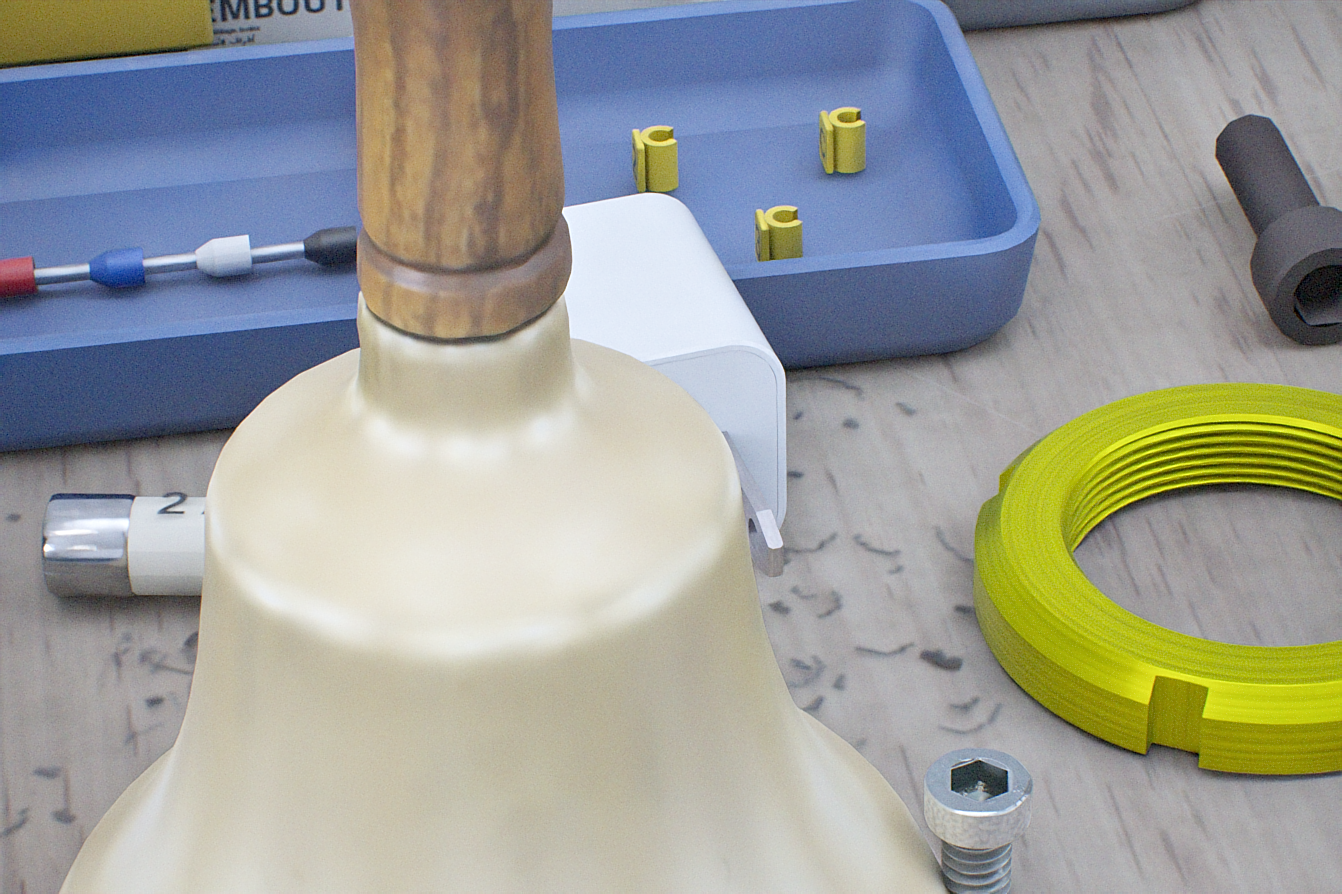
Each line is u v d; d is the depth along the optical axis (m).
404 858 0.321
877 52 0.477
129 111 0.467
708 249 0.409
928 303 0.431
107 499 0.402
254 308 0.445
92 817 0.378
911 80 0.476
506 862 0.321
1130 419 0.411
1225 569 0.406
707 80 0.475
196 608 0.405
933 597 0.403
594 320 0.395
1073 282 0.451
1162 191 0.466
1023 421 0.428
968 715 0.388
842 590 0.405
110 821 0.364
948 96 0.463
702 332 0.393
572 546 0.316
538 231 0.310
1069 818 0.375
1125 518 0.413
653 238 0.408
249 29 0.480
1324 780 0.378
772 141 0.472
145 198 0.465
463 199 0.305
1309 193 0.446
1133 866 0.369
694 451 0.328
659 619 0.318
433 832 0.320
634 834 0.324
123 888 0.348
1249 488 0.417
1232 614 0.400
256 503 0.323
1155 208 0.463
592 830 0.322
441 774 0.318
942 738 0.385
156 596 0.407
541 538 0.316
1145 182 0.468
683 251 0.406
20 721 0.391
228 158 0.469
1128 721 0.380
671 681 0.321
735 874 0.331
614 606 0.315
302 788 0.323
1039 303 0.447
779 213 0.446
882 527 0.413
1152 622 0.399
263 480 0.325
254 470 0.326
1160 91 0.485
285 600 0.317
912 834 0.361
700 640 0.323
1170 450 0.413
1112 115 0.481
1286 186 0.446
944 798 0.354
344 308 0.420
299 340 0.421
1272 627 0.398
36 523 0.418
